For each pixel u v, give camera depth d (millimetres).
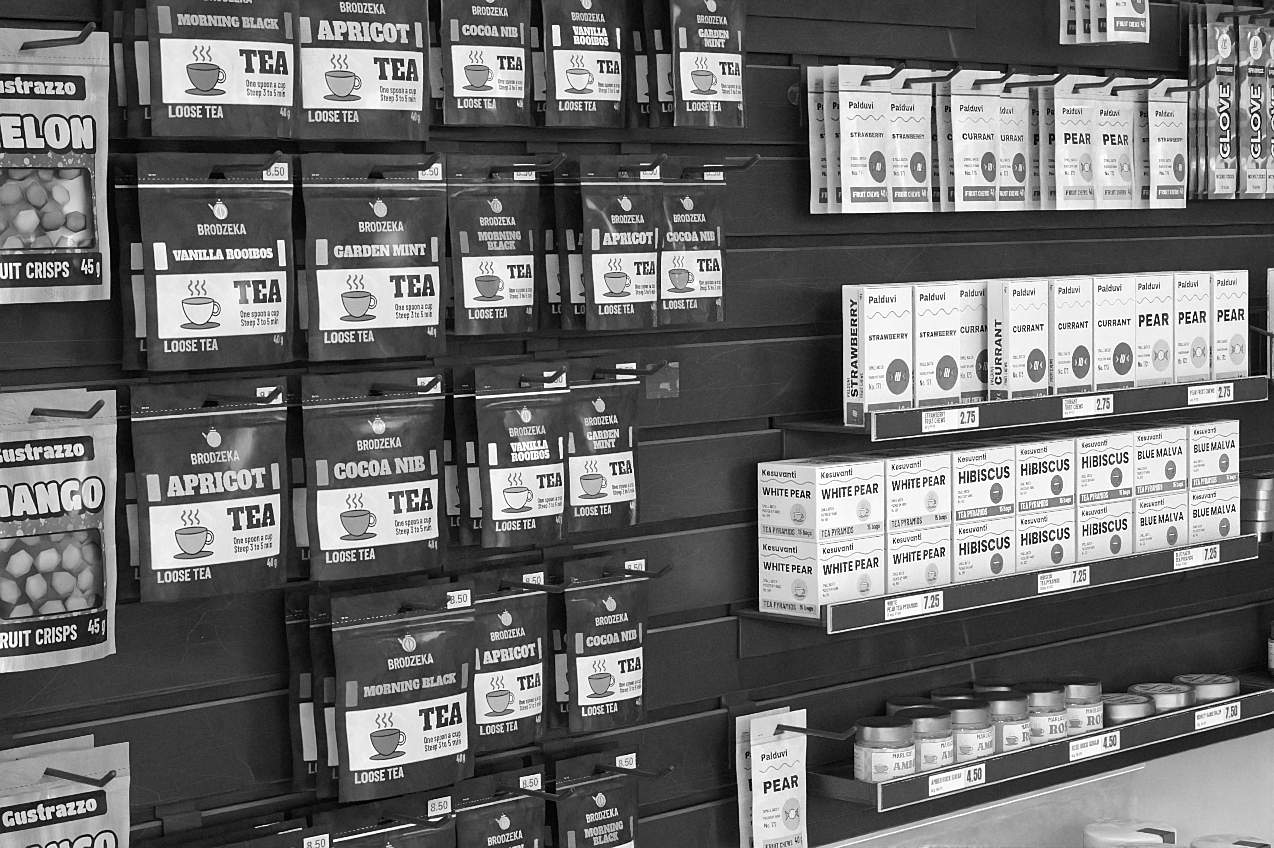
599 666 2100
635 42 2147
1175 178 2620
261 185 1867
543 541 2015
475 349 2106
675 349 2237
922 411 2307
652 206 2096
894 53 2418
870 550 2294
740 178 2285
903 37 2426
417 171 1961
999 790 2561
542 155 2123
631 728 2218
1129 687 2649
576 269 2072
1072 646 2633
